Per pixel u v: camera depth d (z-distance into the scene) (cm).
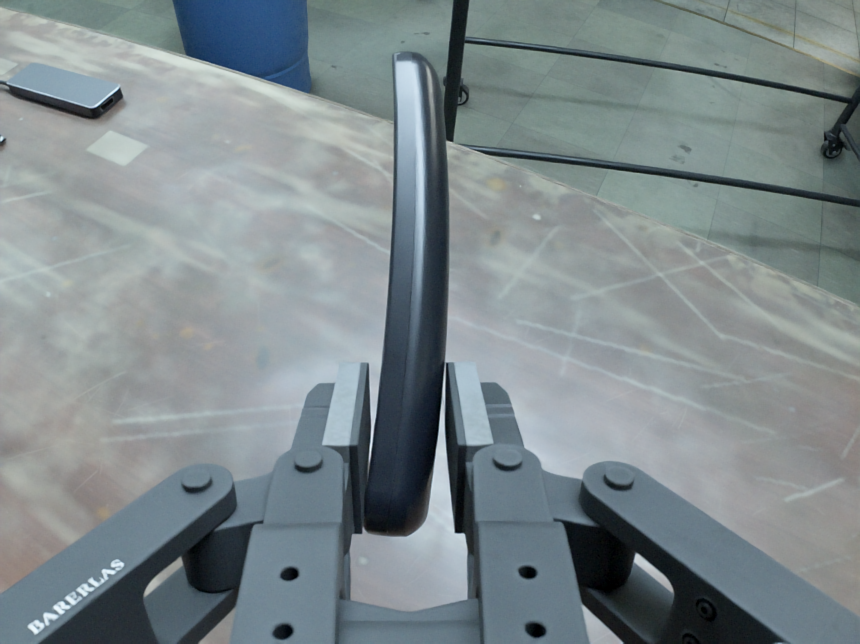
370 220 39.0
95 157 41.8
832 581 26.4
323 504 9.2
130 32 193.2
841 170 167.4
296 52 153.8
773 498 29.0
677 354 34.0
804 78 198.7
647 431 31.0
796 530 28.0
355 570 26.3
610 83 184.5
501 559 7.5
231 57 144.7
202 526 9.0
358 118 45.3
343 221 38.8
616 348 34.0
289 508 9.1
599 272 37.3
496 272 36.9
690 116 176.9
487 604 6.8
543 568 7.4
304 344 33.2
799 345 34.8
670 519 8.8
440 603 25.7
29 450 28.6
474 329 34.4
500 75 183.1
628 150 164.4
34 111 45.2
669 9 221.0
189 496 9.3
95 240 37.1
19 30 53.4
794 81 196.5
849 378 33.5
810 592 7.3
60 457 28.5
